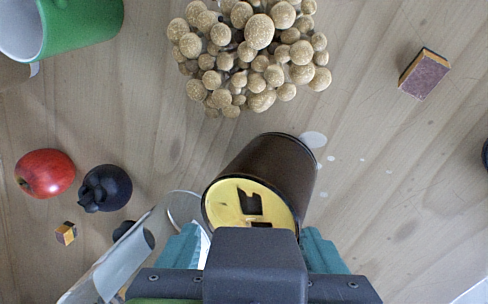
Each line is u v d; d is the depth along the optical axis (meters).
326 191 0.331
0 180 0.566
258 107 0.255
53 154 0.444
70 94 0.412
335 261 0.167
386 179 0.300
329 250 0.180
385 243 0.332
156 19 0.317
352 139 0.296
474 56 0.232
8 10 0.292
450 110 0.254
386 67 0.258
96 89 0.390
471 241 0.296
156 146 0.395
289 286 0.096
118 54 0.354
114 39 0.347
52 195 0.443
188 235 0.196
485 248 0.294
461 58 0.236
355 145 0.297
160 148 0.394
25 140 0.497
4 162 0.551
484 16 0.220
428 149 0.274
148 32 0.327
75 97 0.411
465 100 0.247
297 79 0.234
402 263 0.336
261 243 0.114
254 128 0.330
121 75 0.366
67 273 0.653
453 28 0.230
